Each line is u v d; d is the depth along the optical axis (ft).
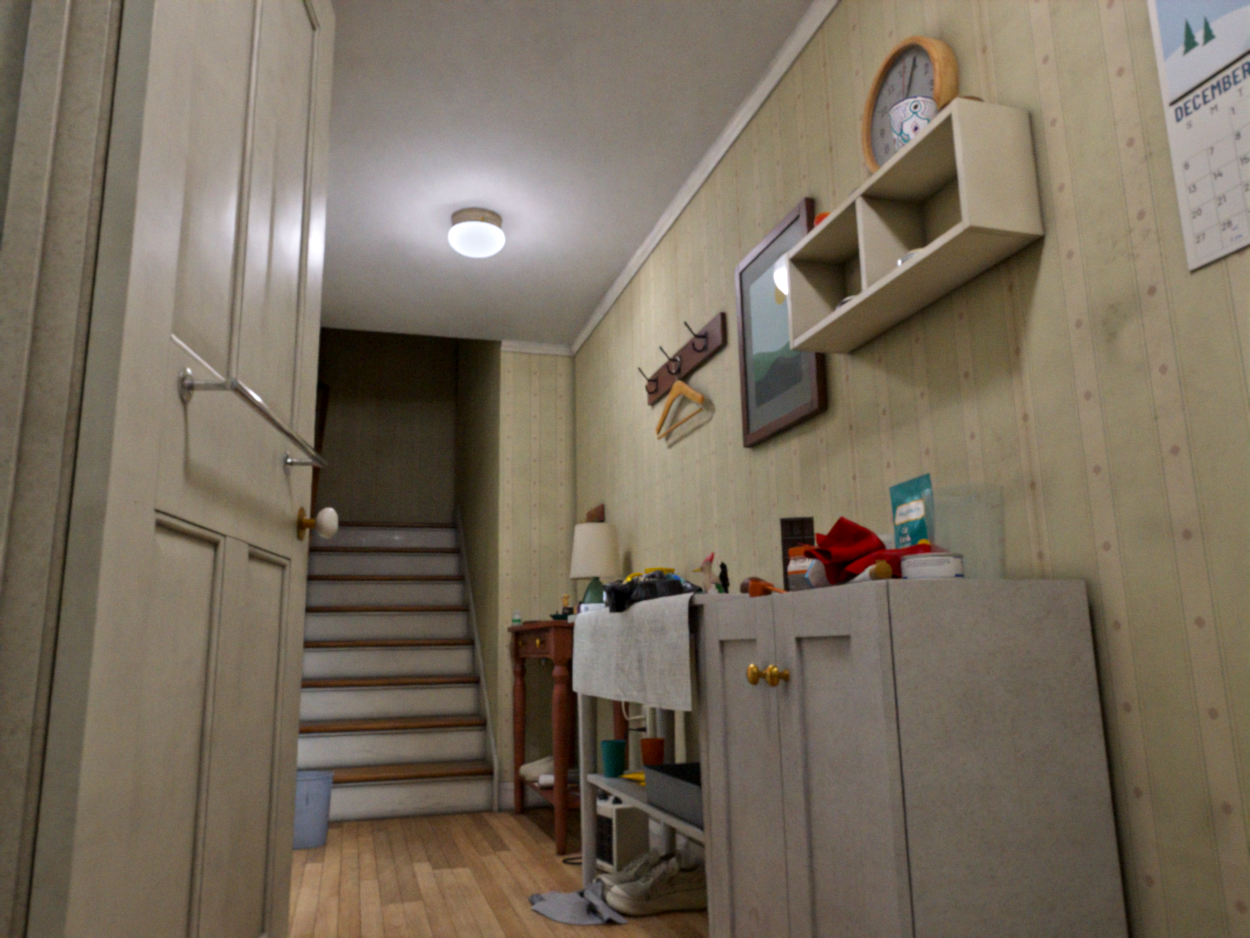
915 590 3.944
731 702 5.378
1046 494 4.541
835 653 4.244
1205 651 3.662
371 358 20.489
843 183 6.613
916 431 5.624
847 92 6.608
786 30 7.329
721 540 8.559
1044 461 4.563
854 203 5.612
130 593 3.112
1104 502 4.187
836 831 4.173
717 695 5.520
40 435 2.945
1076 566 4.334
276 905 4.869
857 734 4.033
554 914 7.871
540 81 7.926
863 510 6.178
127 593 3.089
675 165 9.350
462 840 11.120
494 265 11.692
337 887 8.996
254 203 4.486
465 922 7.753
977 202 4.525
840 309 5.678
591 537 11.055
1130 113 4.130
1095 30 4.351
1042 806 3.911
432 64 7.668
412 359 20.753
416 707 14.627
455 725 13.872
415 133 8.684
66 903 2.704
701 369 9.241
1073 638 4.129
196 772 3.799
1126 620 4.041
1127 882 3.982
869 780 3.879
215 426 3.940
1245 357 3.545
